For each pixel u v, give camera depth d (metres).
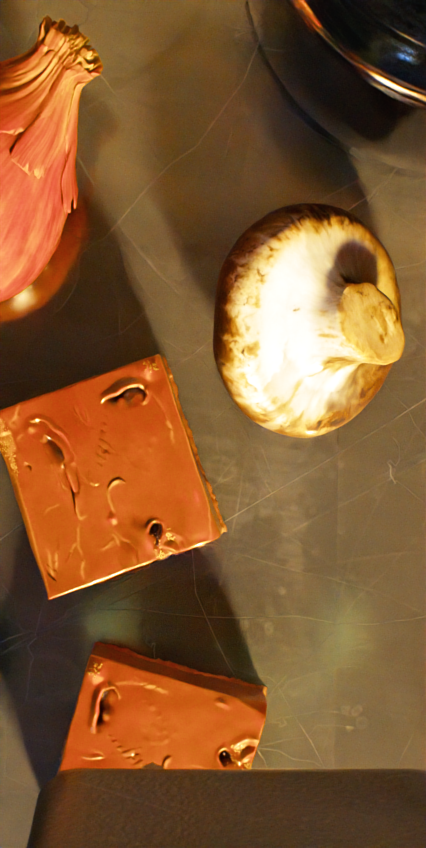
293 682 0.479
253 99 0.480
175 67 0.480
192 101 0.480
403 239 0.479
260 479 0.479
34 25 0.480
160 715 0.454
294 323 0.449
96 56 0.439
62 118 0.440
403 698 0.479
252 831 0.143
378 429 0.479
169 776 0.153
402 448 0.479
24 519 0.456
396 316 0.451
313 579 0.479
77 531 0.454
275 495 0.479
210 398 0.480
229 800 0.149
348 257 0.454
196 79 0.480
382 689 0.479
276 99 0.480
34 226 0.443
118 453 0.454
